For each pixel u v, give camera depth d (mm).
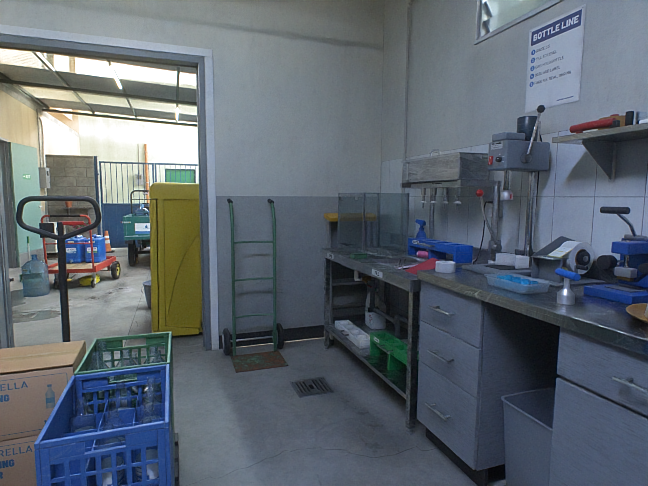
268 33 3142
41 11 2662
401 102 3214
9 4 2604
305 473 1799
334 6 3287
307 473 1799
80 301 4719
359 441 2037
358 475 1787
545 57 1962
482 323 1602
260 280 3316
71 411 1318
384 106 3473
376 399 2462
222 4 3014
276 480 1753
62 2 2695
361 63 3410
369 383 2673
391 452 1950
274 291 3143
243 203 3209
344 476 1780
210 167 3092
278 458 1901
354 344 2828
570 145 1858
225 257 3206
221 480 1751
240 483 1734
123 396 1425
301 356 3121
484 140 2369
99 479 1034
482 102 2376
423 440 2048
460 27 2537
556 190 1932
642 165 1575
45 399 1429
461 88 2544
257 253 3286
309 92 3292
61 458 1000
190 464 1855
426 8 2865
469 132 2487
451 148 2652
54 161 8629
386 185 3480
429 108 2867
